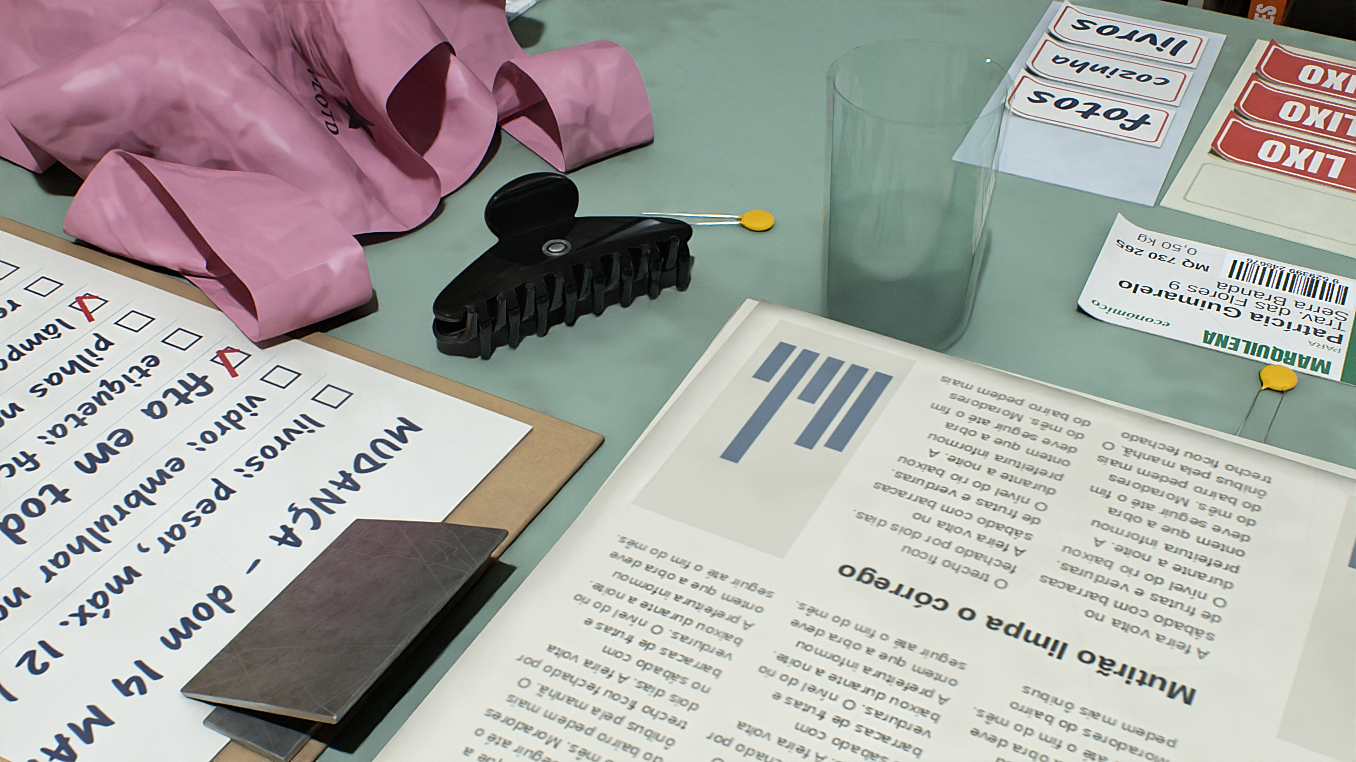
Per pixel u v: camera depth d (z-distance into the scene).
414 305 0.610
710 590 0.465
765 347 0.555
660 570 0.471
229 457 0.534
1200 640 0.453
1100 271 0.628
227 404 0.556
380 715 0.457
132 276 0.616
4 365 0.570
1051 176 0.688
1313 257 0.645
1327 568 0.476
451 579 0.462
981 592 0.466
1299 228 0.660
